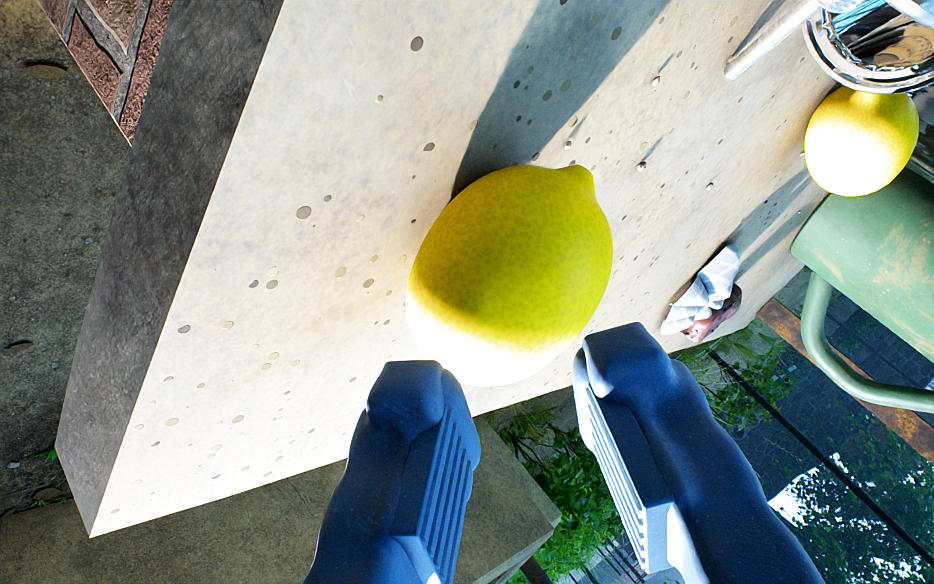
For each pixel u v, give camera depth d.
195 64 0.133
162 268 0.148
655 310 0.430
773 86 0.282
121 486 0.184
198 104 0.133
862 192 0.339
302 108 0.131
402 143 0.155
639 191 0.270
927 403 0.554
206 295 0.151
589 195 0.169
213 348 0.166
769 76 0.271
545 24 0.157
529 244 0.154
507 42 0.153
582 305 0.163
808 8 0.197
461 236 0.159
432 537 0.113
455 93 0.154
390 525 0.110
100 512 0.187
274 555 1.619
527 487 2.711
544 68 0.169
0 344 1.059
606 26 0.174
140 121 0.151
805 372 13.534
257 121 0.126
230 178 0.132
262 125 0.128
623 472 0.110
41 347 1.117
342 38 0.125
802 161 0.402
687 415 0.117
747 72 0.254
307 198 0.149
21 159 0.874
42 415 1.233
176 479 0.200
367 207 0.164
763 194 0.397
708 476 0.105
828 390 13.274
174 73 0.139
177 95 0.139
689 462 0.108
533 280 0.154
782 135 0.339
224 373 0.176
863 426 12.068
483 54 0.151
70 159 0.919
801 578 0.090
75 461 0.197
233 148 0.127
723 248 0.429
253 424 0.203
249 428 0.204
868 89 0.226
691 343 0.617
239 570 1.540
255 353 0.178
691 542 0.100
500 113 0.171
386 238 0.178
